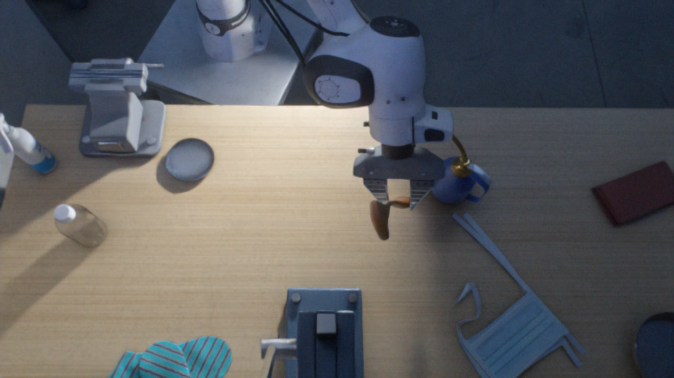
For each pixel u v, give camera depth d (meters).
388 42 0.704
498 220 1.056
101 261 1.013
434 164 0.841
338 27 0.823
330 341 0.705
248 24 1.236
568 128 1.135
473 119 1.140
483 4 2.382
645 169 1.076
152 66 1.120
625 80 2.244
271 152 1.103
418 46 0.718
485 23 2.343
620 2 2.398
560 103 2.198
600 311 0.992
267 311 0.983
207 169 1.076
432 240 1.038
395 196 1.071
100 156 1.094
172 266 1.011
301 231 1.041
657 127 1.140
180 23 1.345
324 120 1.133
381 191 0.907
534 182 1.088
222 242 1.030
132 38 2.285
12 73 1.368
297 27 1.346
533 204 1.070
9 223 1.038
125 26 2.307
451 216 1.057
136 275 1.004
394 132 0.783
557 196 1.077
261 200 1.064
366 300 0.993
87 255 1.017
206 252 1.023
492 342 0.958
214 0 1.120
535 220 1.057
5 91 1.338
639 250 1.037
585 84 2.234
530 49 2.296
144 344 0.958
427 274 1.013
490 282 1.010
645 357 0.952
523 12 2.369
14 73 1.377
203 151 1.091
